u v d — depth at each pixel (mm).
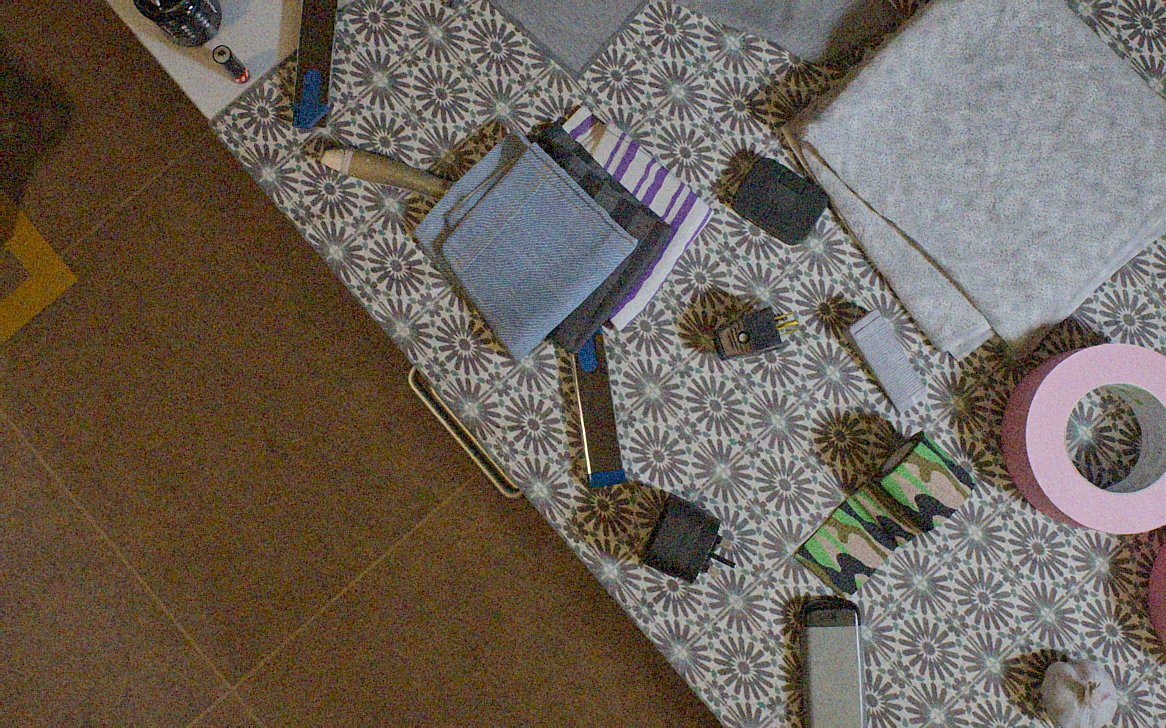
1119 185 846
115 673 1559
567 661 1559
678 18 887
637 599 852
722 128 880
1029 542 855
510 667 1559
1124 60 884
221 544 1572
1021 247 845
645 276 859
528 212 850
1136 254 863
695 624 850
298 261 1603
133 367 1592
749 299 869
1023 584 852
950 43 853
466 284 860
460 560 1570
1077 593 852
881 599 851
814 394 864
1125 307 869
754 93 882
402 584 1568
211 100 883
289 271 1602
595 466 849
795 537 855
